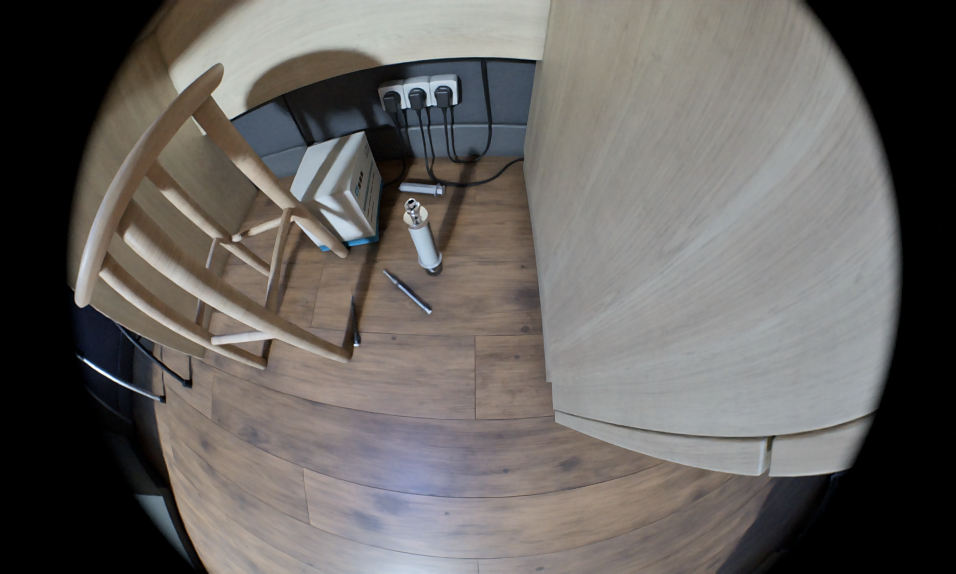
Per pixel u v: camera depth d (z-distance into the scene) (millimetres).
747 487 219
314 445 326
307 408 358
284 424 335
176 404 274
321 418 353
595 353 217
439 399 385
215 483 208
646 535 234
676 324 112
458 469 331
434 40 302
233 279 468
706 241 91
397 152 615
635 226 156
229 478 234
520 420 371
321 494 280
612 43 135
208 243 414
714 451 64
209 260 271
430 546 253
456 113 532
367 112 503
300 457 310
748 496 200
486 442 354
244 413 327
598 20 141
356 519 265
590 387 219
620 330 175
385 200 570
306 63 288
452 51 324
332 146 428
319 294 461
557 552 244
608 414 176
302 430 336
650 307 139
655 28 84
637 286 155
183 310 317
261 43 209
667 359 117
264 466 281
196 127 286
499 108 521
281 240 289
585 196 241
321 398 370
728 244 77
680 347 107
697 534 196
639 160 142
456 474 327
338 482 299
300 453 313
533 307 460
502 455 344
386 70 412
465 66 423
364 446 338
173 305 283
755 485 210
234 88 264
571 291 289
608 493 298
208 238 413
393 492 303
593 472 322
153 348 324
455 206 561
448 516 287
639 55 110
